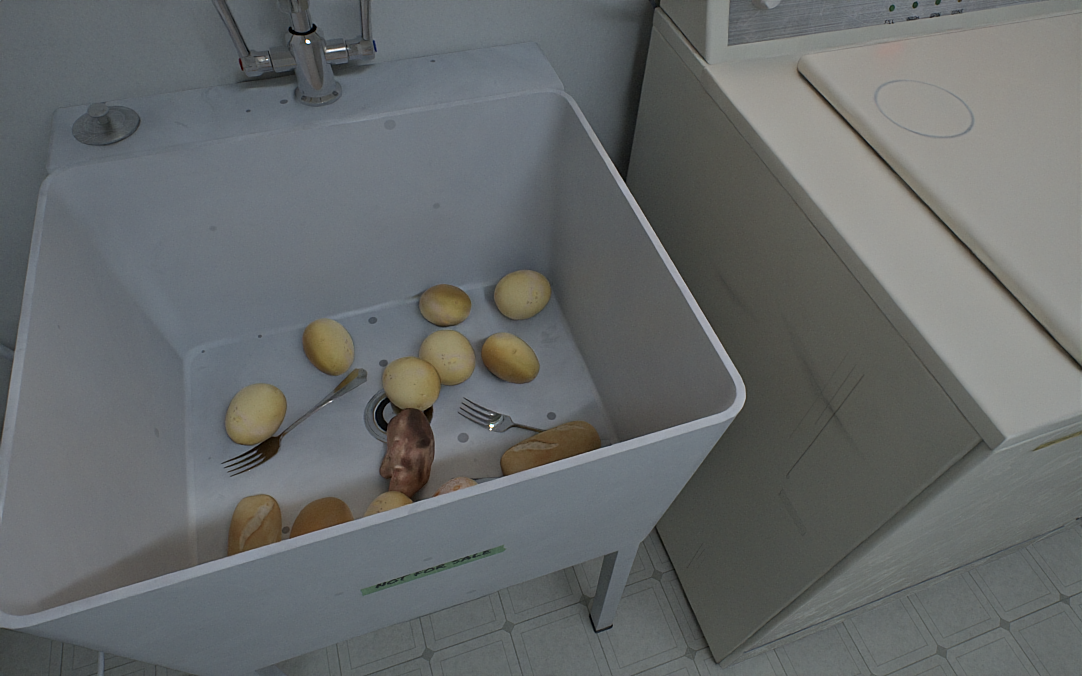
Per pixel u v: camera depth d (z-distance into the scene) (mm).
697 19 781
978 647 1283
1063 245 598
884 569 863
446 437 885
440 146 841
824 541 781
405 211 897
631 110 1057
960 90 740
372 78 830
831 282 659
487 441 884
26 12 691
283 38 796
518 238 1002
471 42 879
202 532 793
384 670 1209
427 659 1224
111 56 749
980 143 683
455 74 843
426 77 836
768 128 718
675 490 692
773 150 700
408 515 503
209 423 879
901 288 589
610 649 1250
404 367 870
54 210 689
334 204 852
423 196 889
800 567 848
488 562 681
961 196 631
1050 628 1312
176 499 783
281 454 858
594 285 866
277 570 508
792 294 727
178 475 808
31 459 537
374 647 1231
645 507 706
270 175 792
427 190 884
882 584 994
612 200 758
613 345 846
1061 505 972
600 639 1259
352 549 523
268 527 766
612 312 827
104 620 477
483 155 872
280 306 946
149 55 761
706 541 1127
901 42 796
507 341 896
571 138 838
